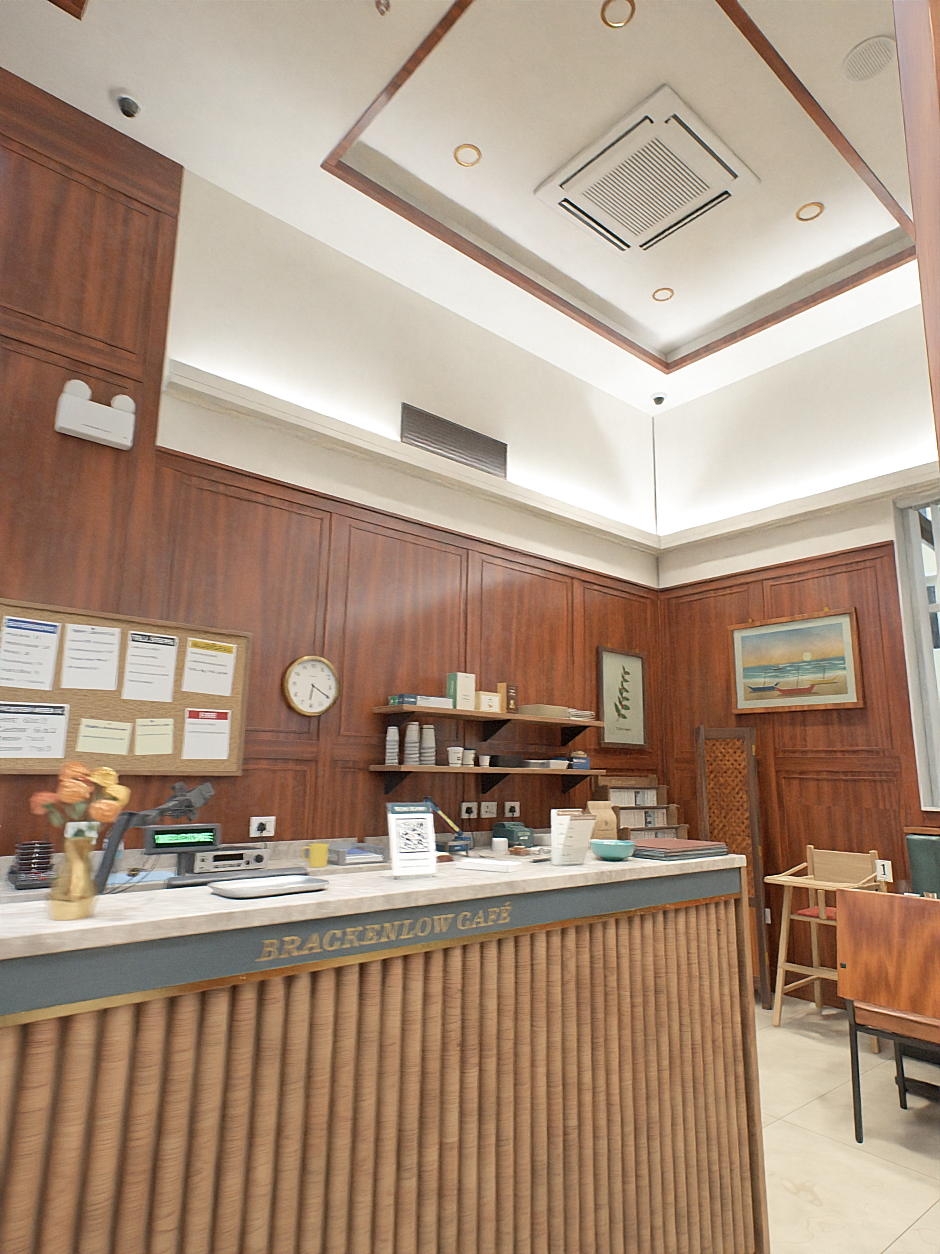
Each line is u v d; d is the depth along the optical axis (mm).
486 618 4596
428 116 3578
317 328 4084
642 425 6015
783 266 4576
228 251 3797
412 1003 1410
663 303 4938
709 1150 1925
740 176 3861
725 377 5527
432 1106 1406
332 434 3915
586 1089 1668
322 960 1299
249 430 3729
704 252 4461
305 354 4009
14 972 1010
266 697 3584
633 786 5142
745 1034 2098
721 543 5469
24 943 1017
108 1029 1083
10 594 2953
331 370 4105
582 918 1729
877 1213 2353
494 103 3505
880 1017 2836
